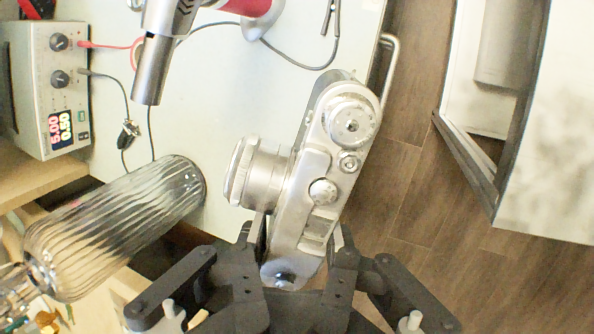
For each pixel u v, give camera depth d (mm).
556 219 297
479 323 1176
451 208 1062
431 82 950
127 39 352
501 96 760
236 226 390
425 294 115
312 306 111
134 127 381
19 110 332
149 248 1144
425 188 1072
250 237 159
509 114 767
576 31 230
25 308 160
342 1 263
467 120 816
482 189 399
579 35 230
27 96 314
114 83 383
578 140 263
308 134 144
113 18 349
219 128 349
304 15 278
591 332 992
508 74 654
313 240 164
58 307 484
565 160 275
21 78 309
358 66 279
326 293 111
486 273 1093
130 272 353
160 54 176
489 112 787
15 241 460
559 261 968
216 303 1089
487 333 1179
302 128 182
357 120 128
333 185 142
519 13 596
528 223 311
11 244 480
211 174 375
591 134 255
